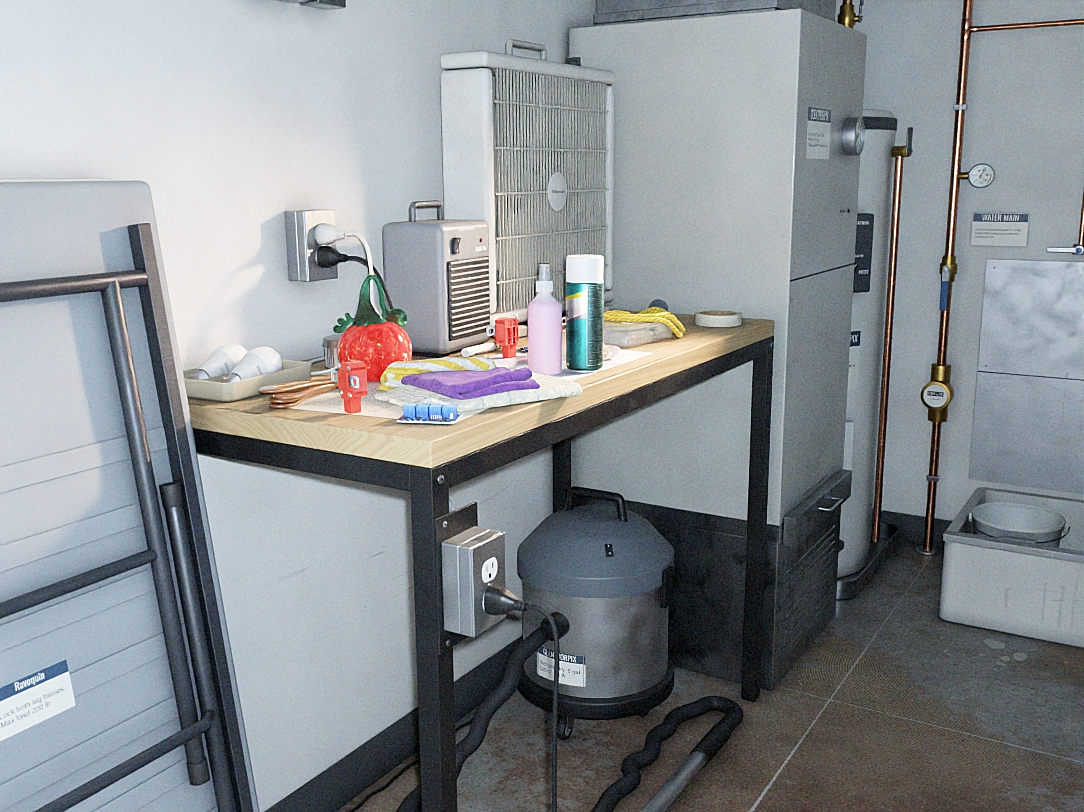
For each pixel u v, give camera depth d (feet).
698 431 8.267
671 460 8.438
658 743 7.435
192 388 5.060
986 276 10.724
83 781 4.336
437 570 4.358
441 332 6.098
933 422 11.082
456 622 4.391
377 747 7.124
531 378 4.953
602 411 5.499
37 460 4.197
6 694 4.062
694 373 6.487
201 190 5.399
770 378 7.690
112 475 4.491
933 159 10.786
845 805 6.850
